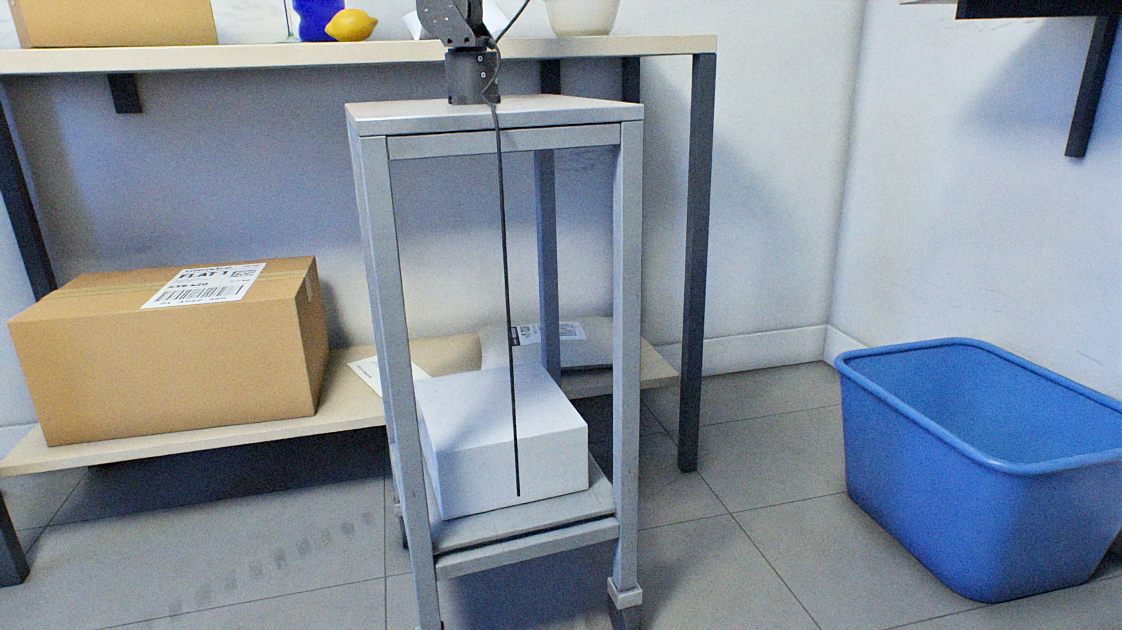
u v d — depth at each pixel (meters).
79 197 1.288
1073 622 0.962
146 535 1.206
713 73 1.085
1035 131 1.155
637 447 0.849
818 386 1.669
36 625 1.017
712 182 1.580
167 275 1.246
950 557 1.005
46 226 1.292
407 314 1.514
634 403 0.826
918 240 1.443
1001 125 1.217
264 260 1.324
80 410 1.099
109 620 1.020
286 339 1.128
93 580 1.102
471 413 0.925
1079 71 1.072
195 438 1.124
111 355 1.079
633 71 1.403
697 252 1.184
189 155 1.308
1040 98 1.140
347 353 1.441
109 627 1.007
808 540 1.141
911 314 1.488
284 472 1.382
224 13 1.244
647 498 1.265
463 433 0.875
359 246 1.441
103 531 1.220
